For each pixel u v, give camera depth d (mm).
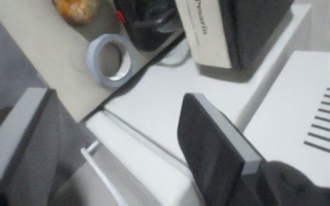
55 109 60
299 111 302
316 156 246
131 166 325
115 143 383
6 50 1024
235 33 287
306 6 492
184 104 76
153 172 297
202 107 65
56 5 374
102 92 492
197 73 456
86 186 1285
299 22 454
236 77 390
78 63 440
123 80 477
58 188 1348
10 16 346
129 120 422
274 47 416
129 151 351
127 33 498
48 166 53
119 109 471
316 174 231
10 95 1071
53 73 409
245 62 310
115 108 482
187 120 74
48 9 382
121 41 453
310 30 527
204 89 401
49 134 53
